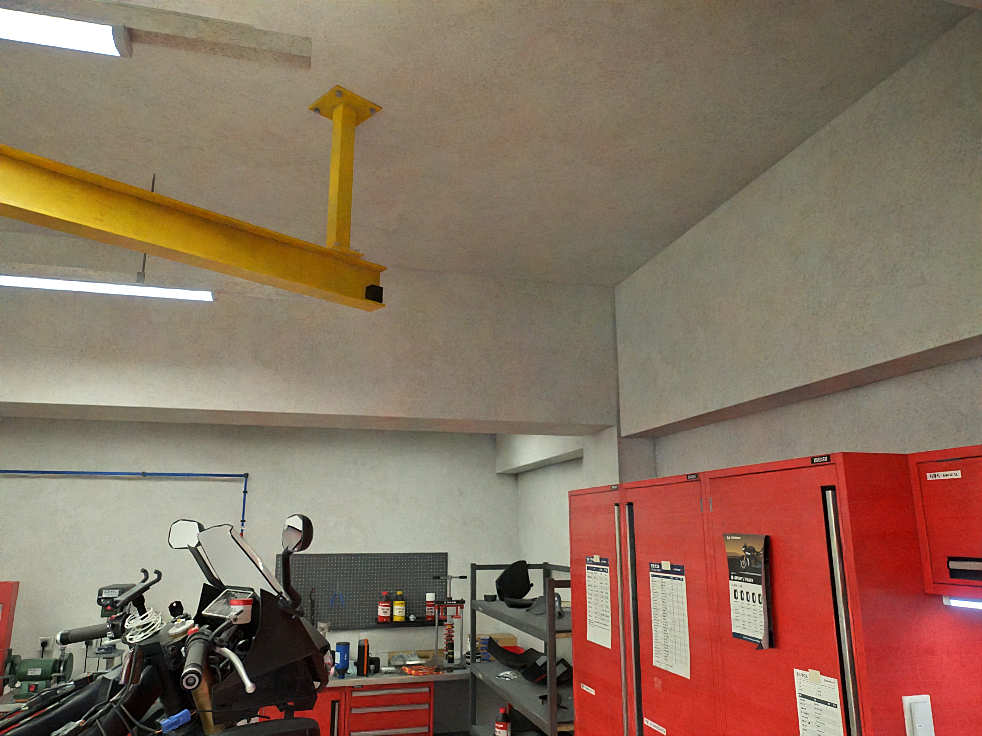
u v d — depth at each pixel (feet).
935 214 5.942
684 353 9.795
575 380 11.636
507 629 18.227
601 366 11.815
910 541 5.520
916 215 6.130
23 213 4.779
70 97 6.827
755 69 6.424
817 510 5.761
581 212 9.322
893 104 6.447
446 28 5.892
